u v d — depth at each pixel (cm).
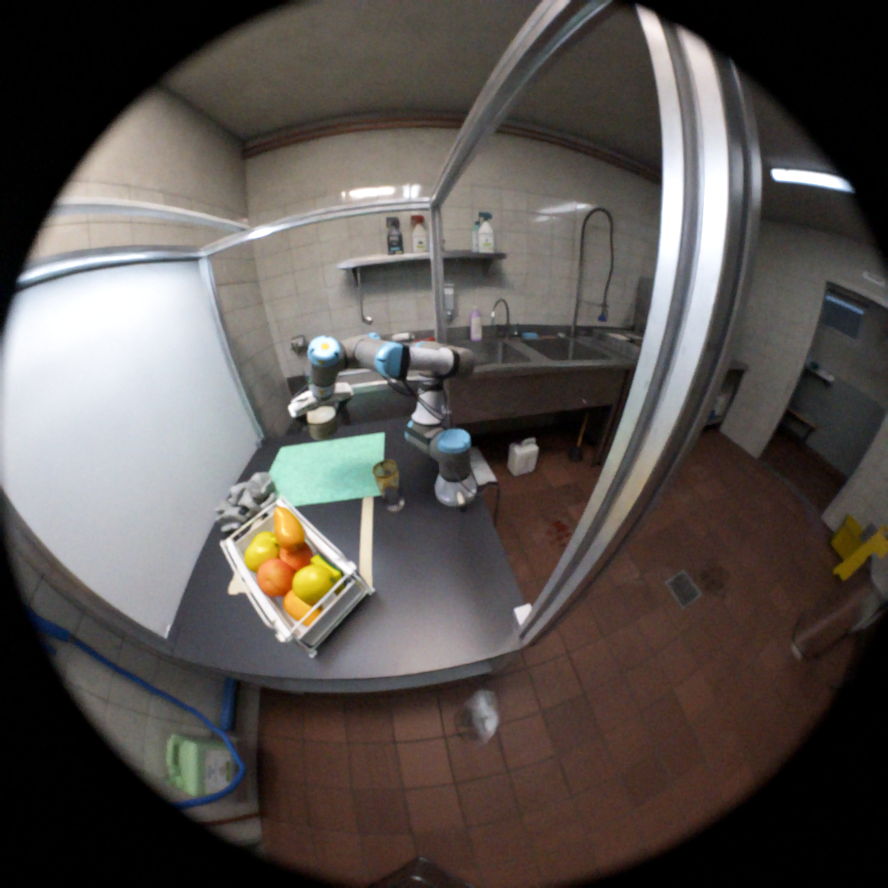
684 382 10.0
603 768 41.9
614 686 70.5
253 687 63.6
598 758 46.1
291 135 75.9
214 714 37.6
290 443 103.4
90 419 23.3
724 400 206.8
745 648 59.5
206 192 59.5
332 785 39.1
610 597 106.9
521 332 185.5
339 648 40.3
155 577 34.7
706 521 133.1
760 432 171.2
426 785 44.4
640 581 110.6
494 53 39.2
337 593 46.1
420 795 40.6
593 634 92.9
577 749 51.6
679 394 10.4
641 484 13.8
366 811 32.0
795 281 94.4
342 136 87.2
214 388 73.2
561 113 80.4
